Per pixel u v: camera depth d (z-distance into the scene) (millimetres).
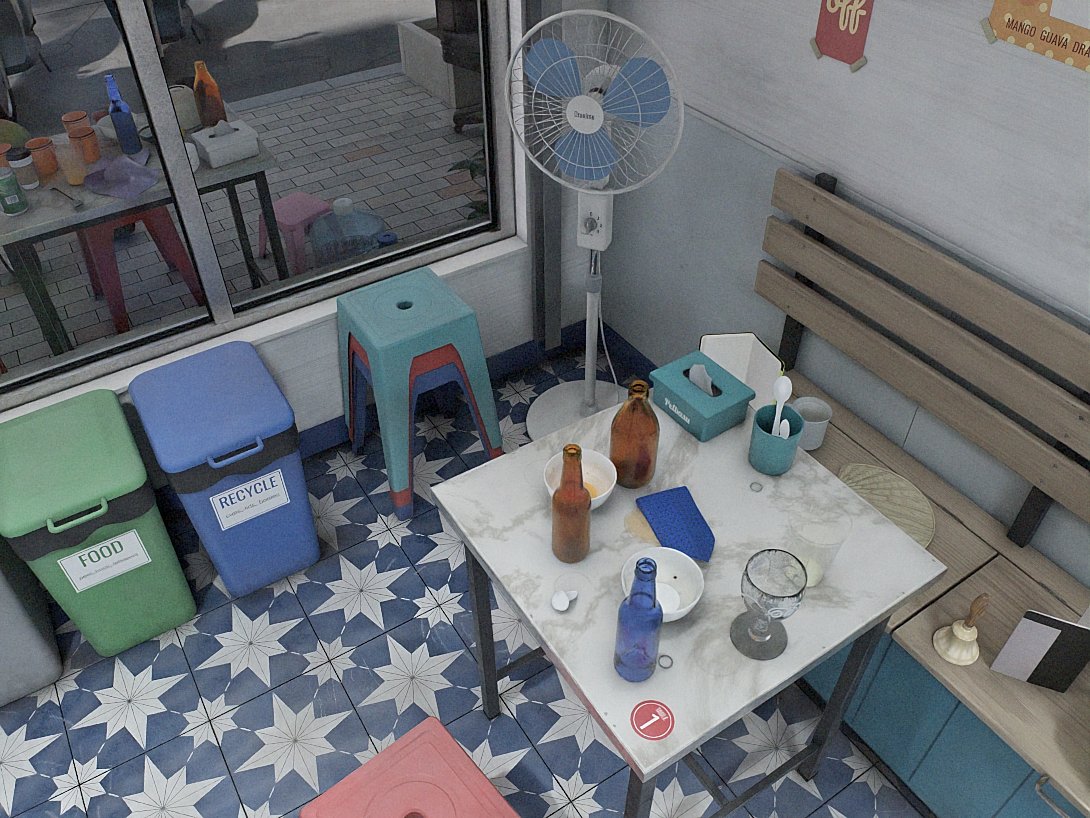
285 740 1891
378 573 2239
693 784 1805
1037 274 1491
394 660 2043
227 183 2429
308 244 3493
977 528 1740
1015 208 1481
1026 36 1346
